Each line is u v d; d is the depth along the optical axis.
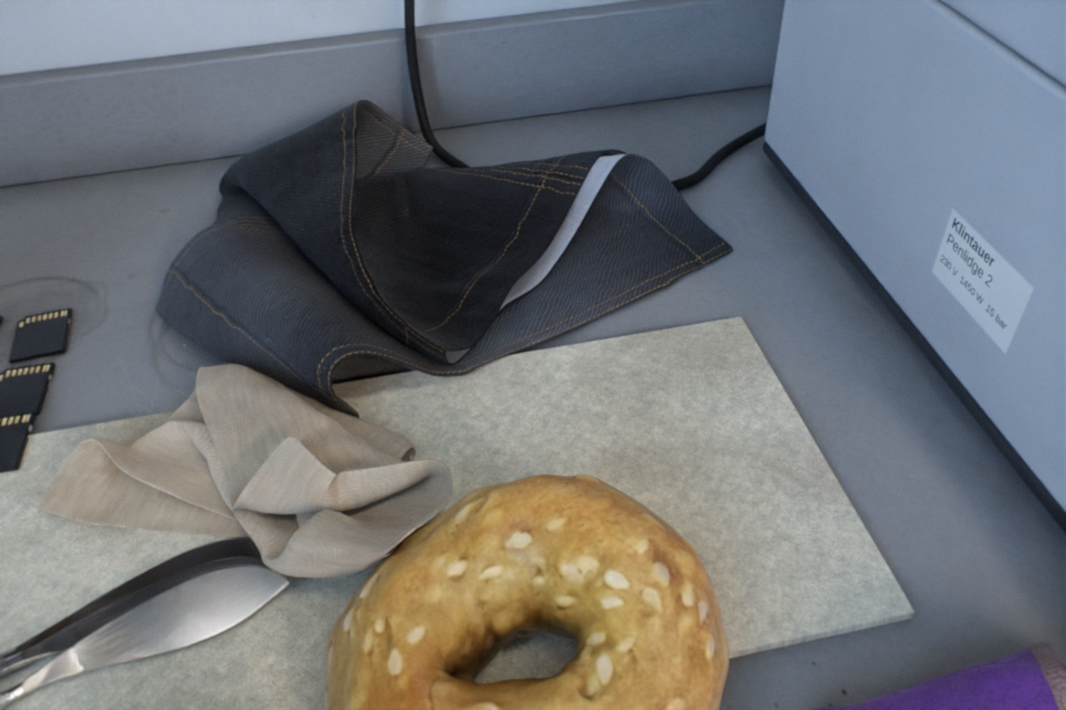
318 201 0.410
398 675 0.240
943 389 0.369
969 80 0.314
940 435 0.350
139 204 0.495
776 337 0.396
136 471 0.335
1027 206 0.295
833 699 0.273
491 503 0.264
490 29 0.511
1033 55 0.281
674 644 0.238
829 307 0.410
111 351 0.404
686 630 0.240
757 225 0.460
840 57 0.398
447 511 0.278
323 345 0.340
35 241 0.472
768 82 0.572
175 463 0.342
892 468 0.339
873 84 0.375
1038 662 0.243
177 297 0.404
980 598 0.297
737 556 0.307
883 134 0.374
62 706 0.275
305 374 0.344
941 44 0.326
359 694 0.241
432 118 0.540
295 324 0.353
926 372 0.376
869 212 0.395
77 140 0.503
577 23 0.519
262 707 0.273
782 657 0.284
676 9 0.526
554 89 0.544
